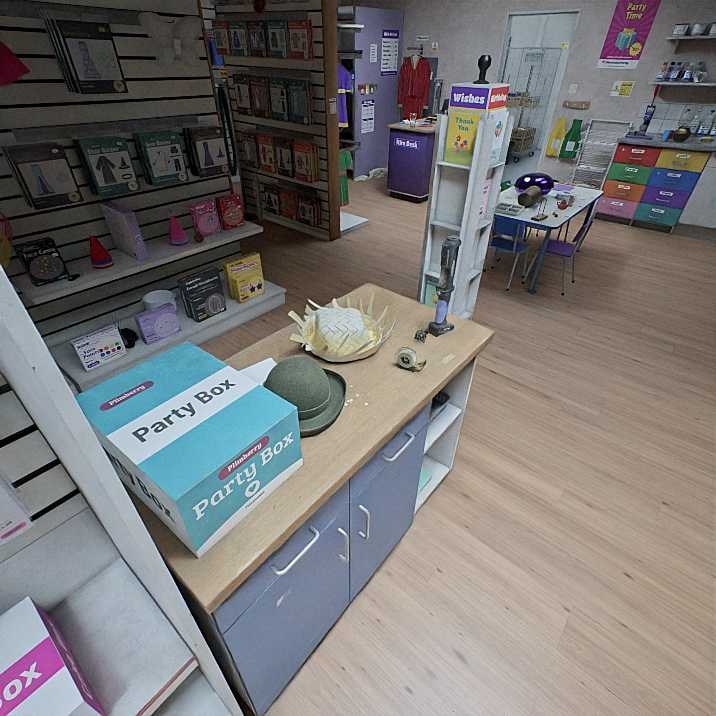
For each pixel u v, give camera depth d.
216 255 3.325
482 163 1.601
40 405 0.512
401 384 1.240
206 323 2.931
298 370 1.077
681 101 4.691
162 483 0.725
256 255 3.201
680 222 4.703
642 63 4.752
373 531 1.386
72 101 2.279
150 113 2.581
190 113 2.759
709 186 4.421
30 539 0.873
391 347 1.395
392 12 5.939
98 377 2.459
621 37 4.765
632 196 4.866
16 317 0.352
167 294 3.016
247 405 0.884
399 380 1.255
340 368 1.299
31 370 0.384
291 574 1.022
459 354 1.368
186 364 0.995
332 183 4.219
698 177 4.439
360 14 5.530
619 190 4.919
